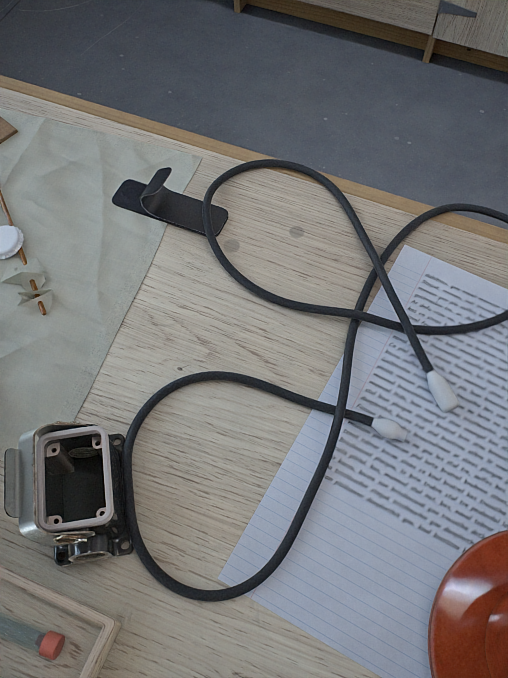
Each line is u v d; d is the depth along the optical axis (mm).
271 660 372
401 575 395
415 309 486
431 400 451
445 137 1600
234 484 422
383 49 1760
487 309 487
